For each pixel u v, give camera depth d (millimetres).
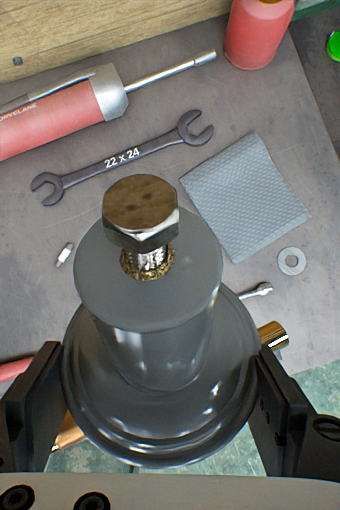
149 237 62
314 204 503
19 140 481
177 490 66
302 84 525
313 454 85
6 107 522
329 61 580
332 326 483
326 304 487
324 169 509
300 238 499
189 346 87
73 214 514
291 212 498
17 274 507
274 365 120
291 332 484
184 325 74
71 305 499
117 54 540
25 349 494
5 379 472
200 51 536
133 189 67
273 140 516
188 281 76
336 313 485
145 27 516
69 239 510
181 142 516
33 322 498
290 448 98
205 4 508
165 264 77
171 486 67
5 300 503
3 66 504
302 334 483
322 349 480
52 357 126
